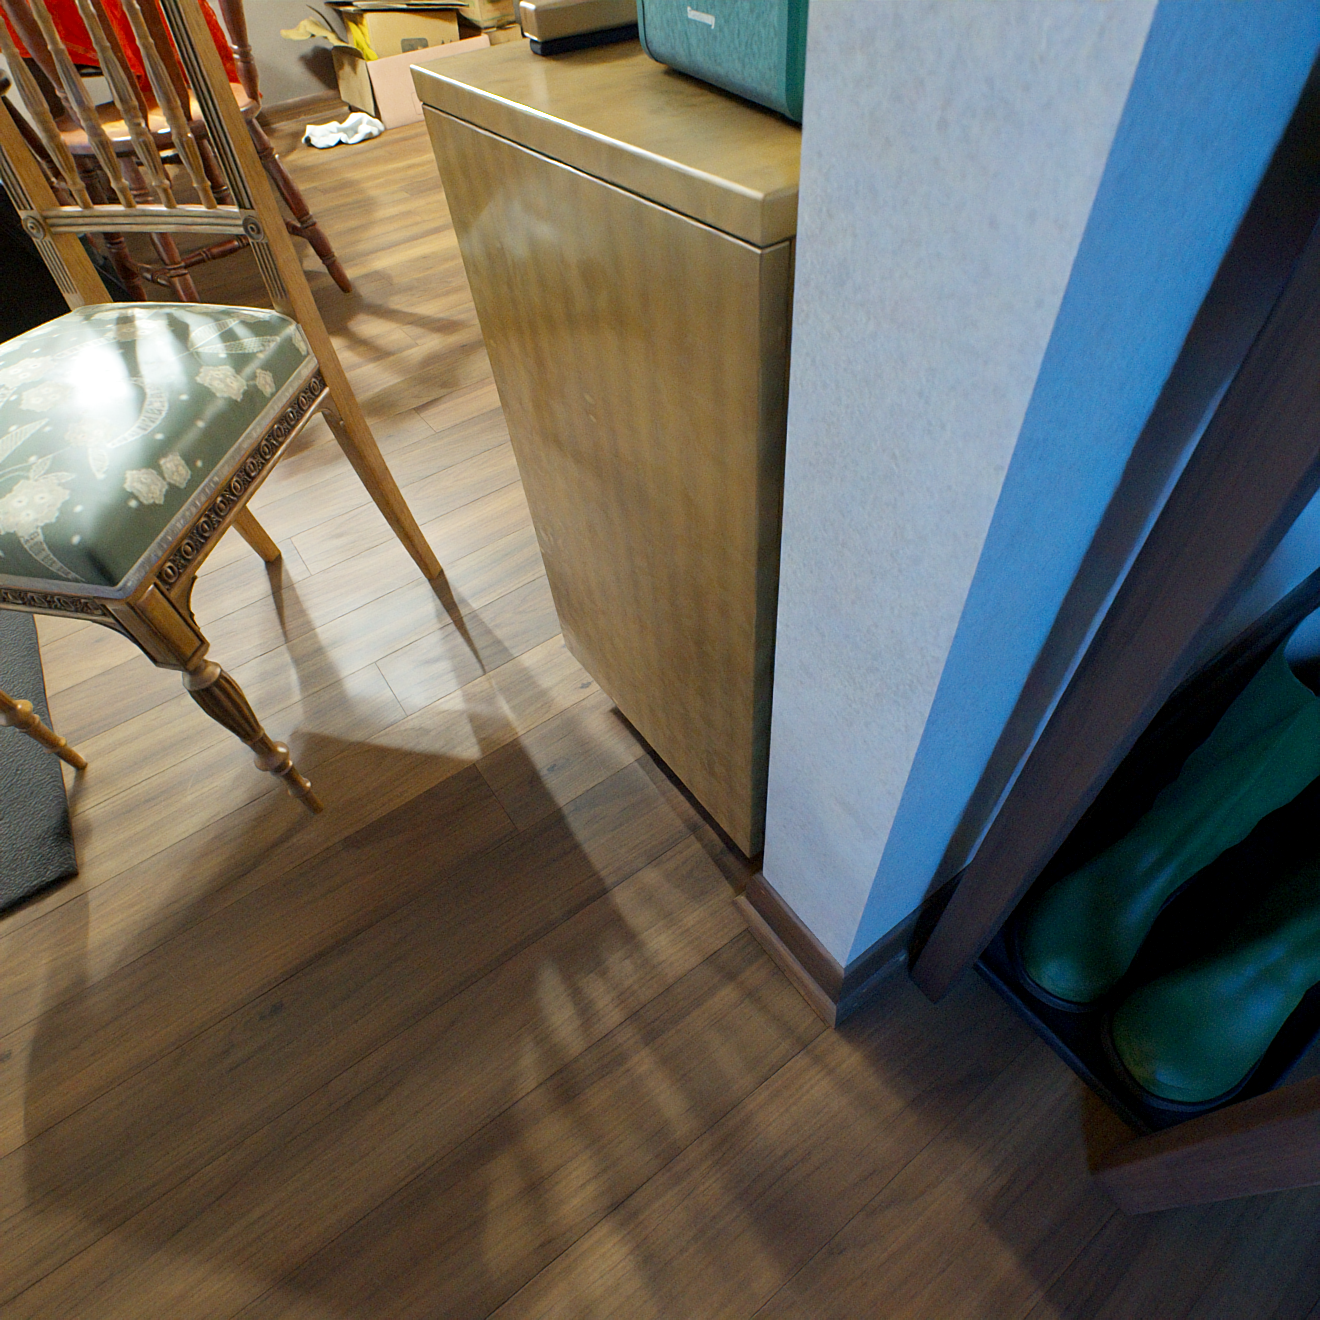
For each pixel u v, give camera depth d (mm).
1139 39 179
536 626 1138
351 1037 775
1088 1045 717
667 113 402
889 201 258
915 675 384
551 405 626
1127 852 734
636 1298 624
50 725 1074
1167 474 385
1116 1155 634
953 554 318
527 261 528
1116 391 288
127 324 792
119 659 1159
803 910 719
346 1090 742
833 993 730
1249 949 666
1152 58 183
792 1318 608
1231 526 286
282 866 908
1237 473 275
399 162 2718
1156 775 897
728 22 370
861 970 716
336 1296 639
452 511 1338
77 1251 672
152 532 663
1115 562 425
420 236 2221
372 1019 785
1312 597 1043
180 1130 730
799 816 609
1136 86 186
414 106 3015
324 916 863
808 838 616
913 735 412
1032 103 205
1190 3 179
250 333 810
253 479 796
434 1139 710
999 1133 680
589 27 509
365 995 802
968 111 221
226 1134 724
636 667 793
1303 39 217
